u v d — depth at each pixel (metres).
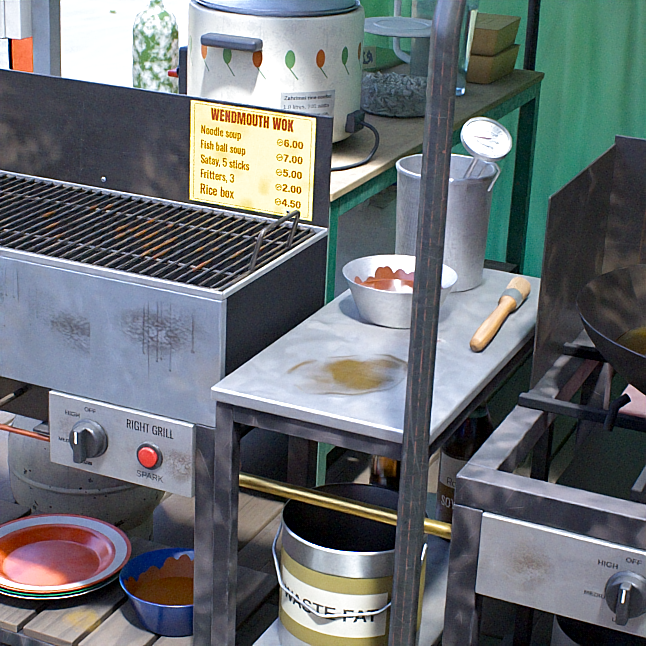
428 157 1.241
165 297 1.543
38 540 1.945
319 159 1.709
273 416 1.477
